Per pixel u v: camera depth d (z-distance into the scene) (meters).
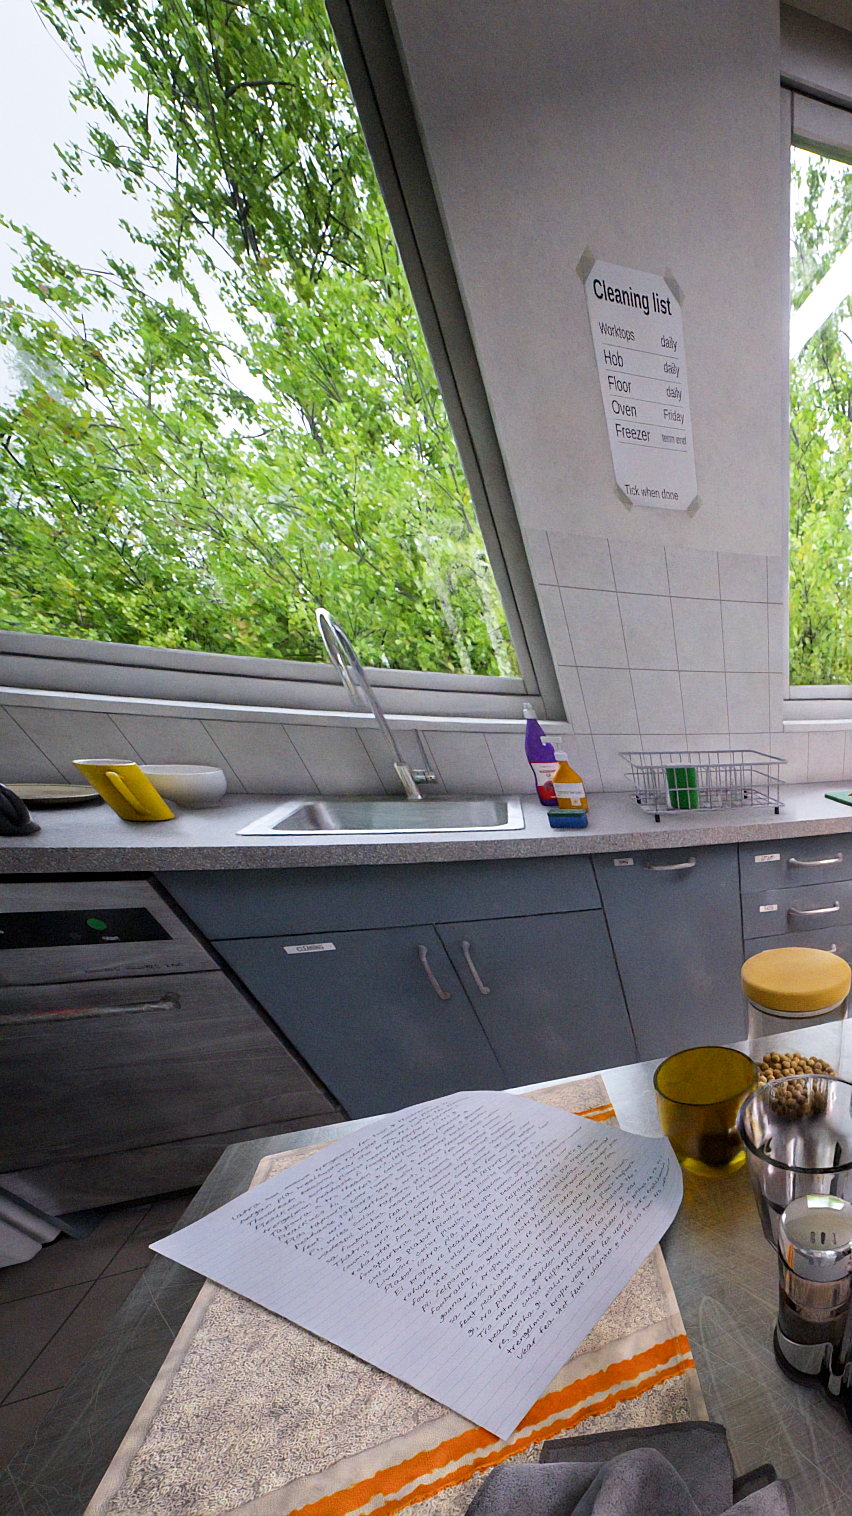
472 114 1.129
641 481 1.419
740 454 1.462
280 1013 1.298
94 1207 1.405
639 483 1.419
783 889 1.582
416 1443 0.264
